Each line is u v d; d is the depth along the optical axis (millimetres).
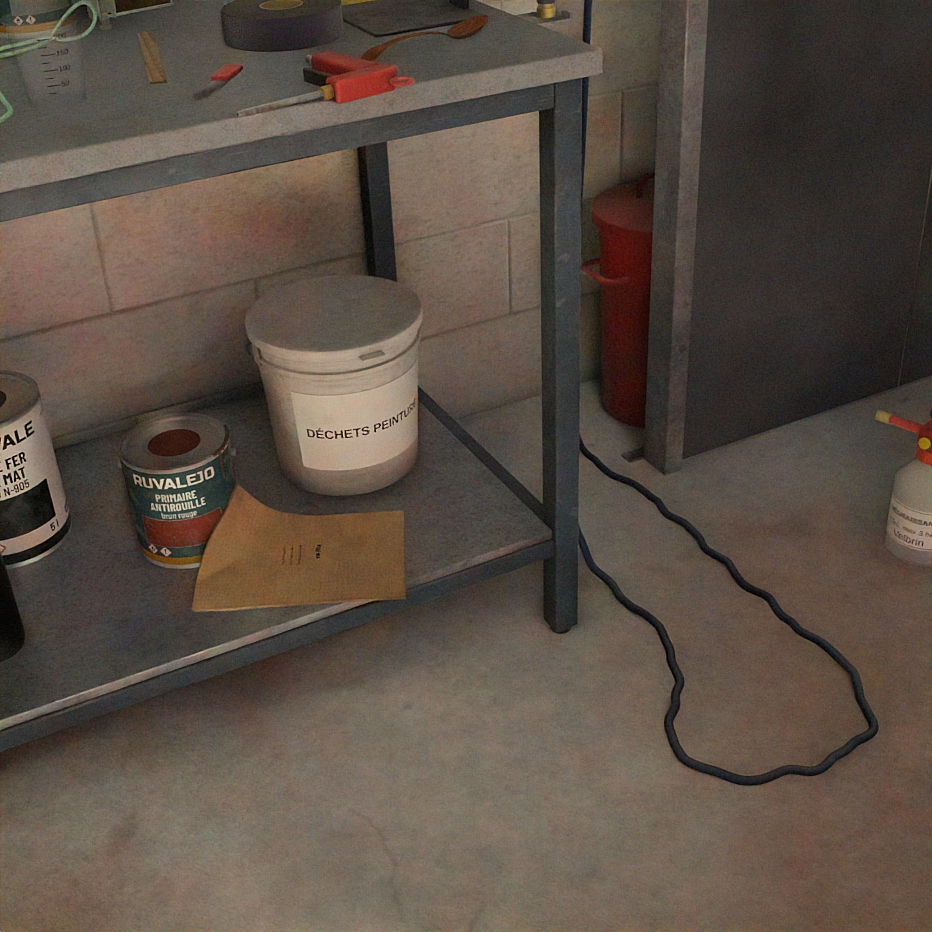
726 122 2046
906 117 2228
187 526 1791
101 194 1315
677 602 2034
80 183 1300
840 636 1948
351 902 1566
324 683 1907
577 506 1858
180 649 1678
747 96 2041
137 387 2181
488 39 1538
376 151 2114
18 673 1649
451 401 2514
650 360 2272
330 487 1959
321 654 1963
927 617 1976
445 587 1818
